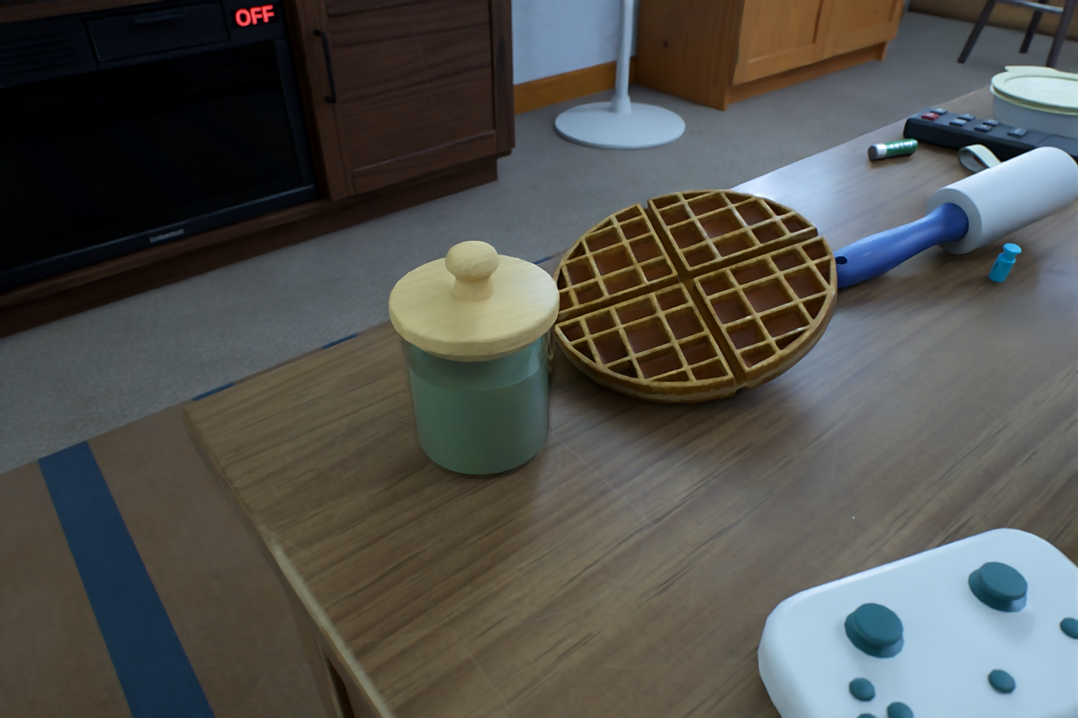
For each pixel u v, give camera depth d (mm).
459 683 295
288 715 755
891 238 536
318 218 1604
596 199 1765
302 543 353
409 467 393
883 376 451
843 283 525
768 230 482
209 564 909
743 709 285
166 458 1061
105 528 957
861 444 403
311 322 1351
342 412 430
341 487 382
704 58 2254
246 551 925
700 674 297
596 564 341
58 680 788
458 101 1632
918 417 421
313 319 1359
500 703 288
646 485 381
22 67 1146
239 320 1360
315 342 1300
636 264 485
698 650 306
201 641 824
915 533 353
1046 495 372
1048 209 558
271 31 1351
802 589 329
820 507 367
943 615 292
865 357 467
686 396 416
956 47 2863
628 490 378
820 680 271
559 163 1949
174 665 801
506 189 1818
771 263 455
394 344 485
